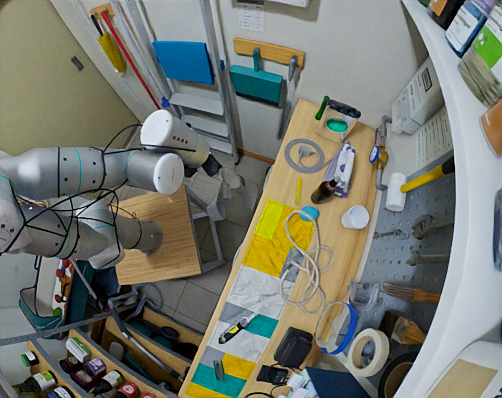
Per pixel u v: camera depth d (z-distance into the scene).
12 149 0.724
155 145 0.419
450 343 0.070
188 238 0.891
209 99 1.132
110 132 1.679
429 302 0.237
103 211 0.544
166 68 0.908
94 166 0.354
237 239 1.653
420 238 0.342
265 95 0.959
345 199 0.808
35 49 0.569
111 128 1.671
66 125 1.154
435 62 0.156
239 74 0.847
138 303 1.411
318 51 0.646
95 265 0.465
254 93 0.977
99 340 0.994
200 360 0.658
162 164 0.430
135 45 0.819
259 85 0.887
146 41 0.741
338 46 0.583
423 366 0.073
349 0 0.386
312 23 0.536
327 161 0.830
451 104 0.131
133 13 0.563
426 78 0.398
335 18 0.477
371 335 0.317
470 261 0.086
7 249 0.165
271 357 0.655
